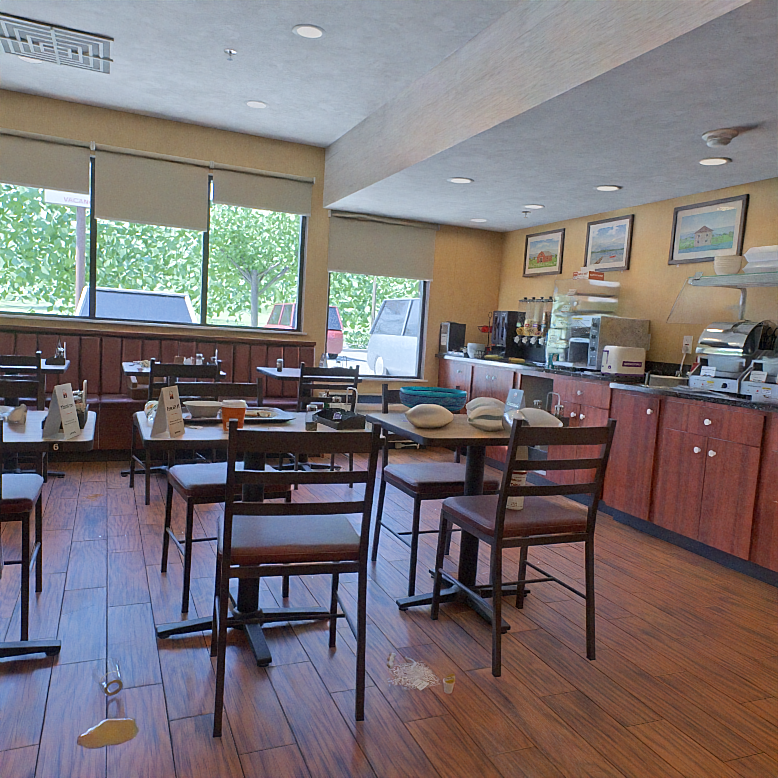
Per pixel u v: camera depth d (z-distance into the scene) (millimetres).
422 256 6236
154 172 5276
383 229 6063
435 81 3857
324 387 4475
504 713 1996
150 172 5265
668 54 2360
